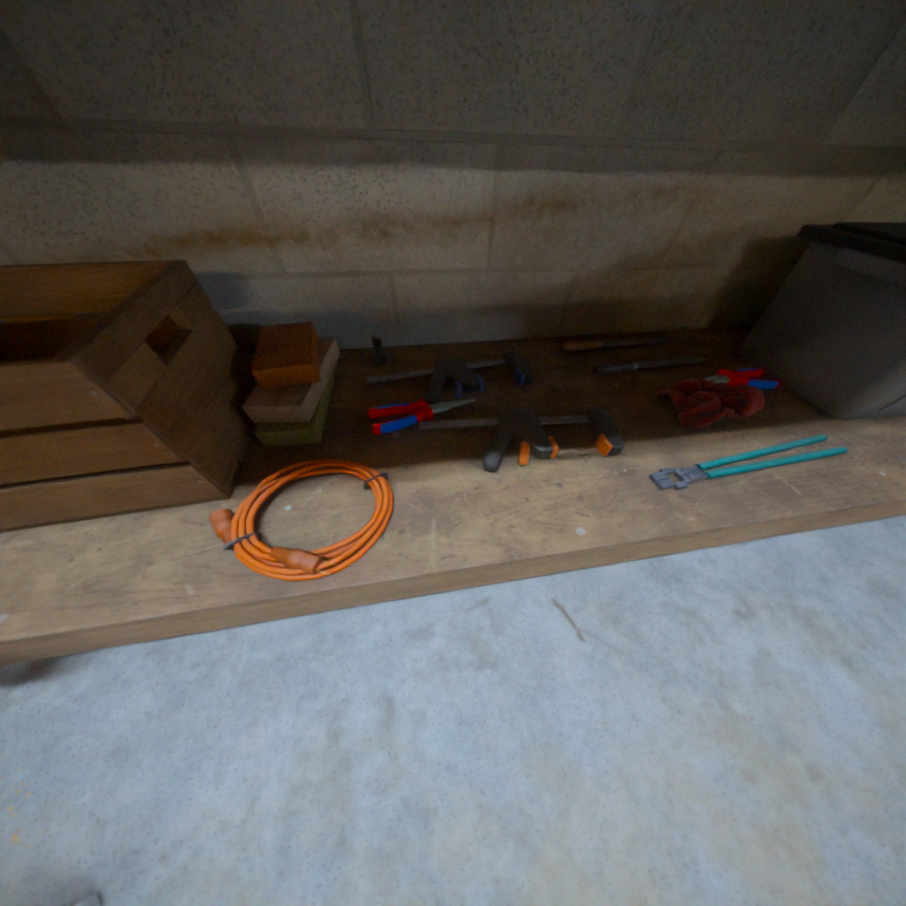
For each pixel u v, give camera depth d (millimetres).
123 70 390
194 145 449
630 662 461
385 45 407
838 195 651
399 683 436
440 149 495
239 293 609
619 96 481
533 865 332
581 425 564
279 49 397
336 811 354
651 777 379
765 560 578
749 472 496
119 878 319
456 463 493
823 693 441
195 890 315
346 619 491
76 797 356
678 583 544
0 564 364
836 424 586
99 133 426
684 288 764
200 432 397
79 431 300
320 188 508
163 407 342
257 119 439
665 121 514
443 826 348
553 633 485
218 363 468
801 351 628
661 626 496
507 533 410
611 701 429
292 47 397
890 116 559
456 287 670
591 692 435
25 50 368
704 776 381
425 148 491
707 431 562
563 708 422
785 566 571
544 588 532
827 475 496
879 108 547
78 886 315
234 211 513
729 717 420
